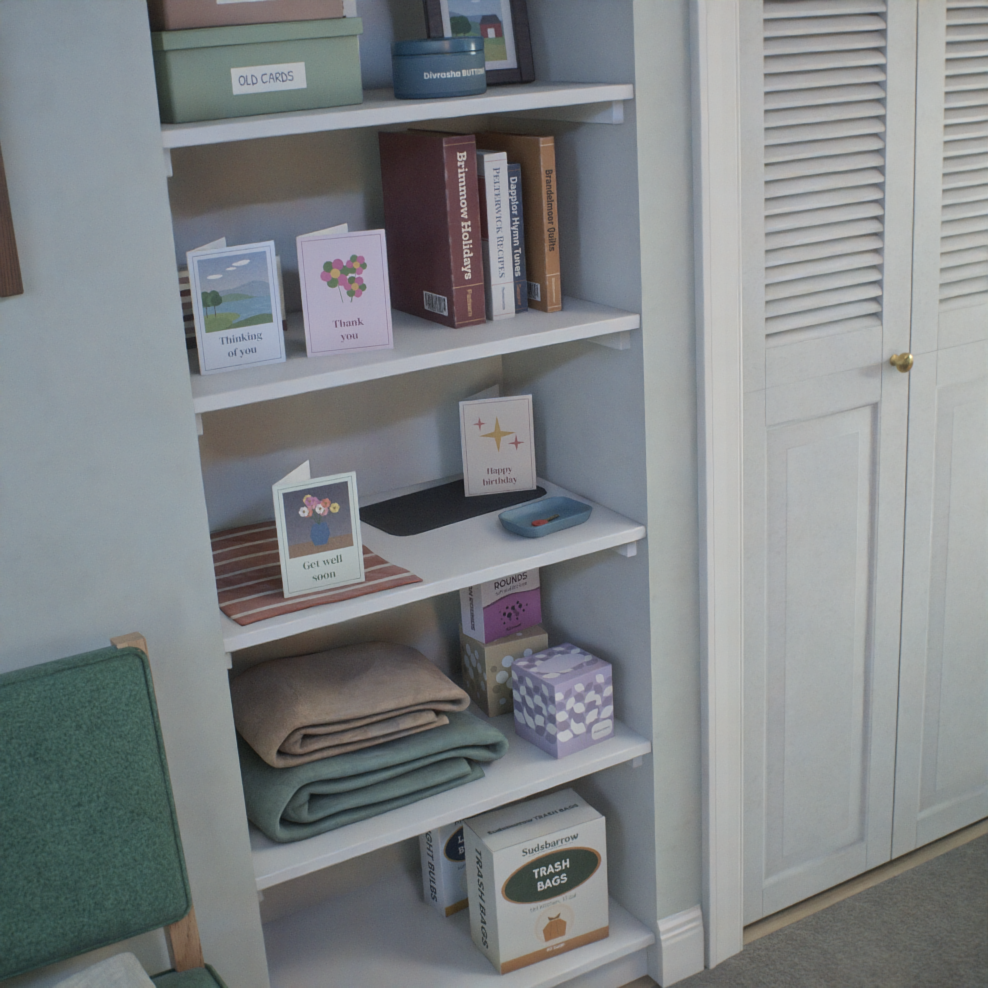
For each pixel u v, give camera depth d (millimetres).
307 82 1838
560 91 1915
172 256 1703
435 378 2391
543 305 2118
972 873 2664
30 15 1554
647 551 2183
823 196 2231
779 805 2509
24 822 1627
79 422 1695
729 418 2180
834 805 2580
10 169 1585
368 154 2233
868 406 2386
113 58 1611
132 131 1642
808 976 2417
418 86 1898
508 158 2117
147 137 1653
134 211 1667
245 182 2146
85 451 1708
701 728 2325
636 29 1945
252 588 2019
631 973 2430
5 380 1639
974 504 2570
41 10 1558
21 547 1696
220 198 2132
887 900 2604
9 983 1824
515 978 2306
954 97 2320
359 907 2514
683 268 2083
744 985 2406
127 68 1621
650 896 2388
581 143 2108
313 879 2514
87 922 1679
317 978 2332
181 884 1739
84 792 1657
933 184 2328
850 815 2611
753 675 2393
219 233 2145
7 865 1625
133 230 1671
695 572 2238
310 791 2065
